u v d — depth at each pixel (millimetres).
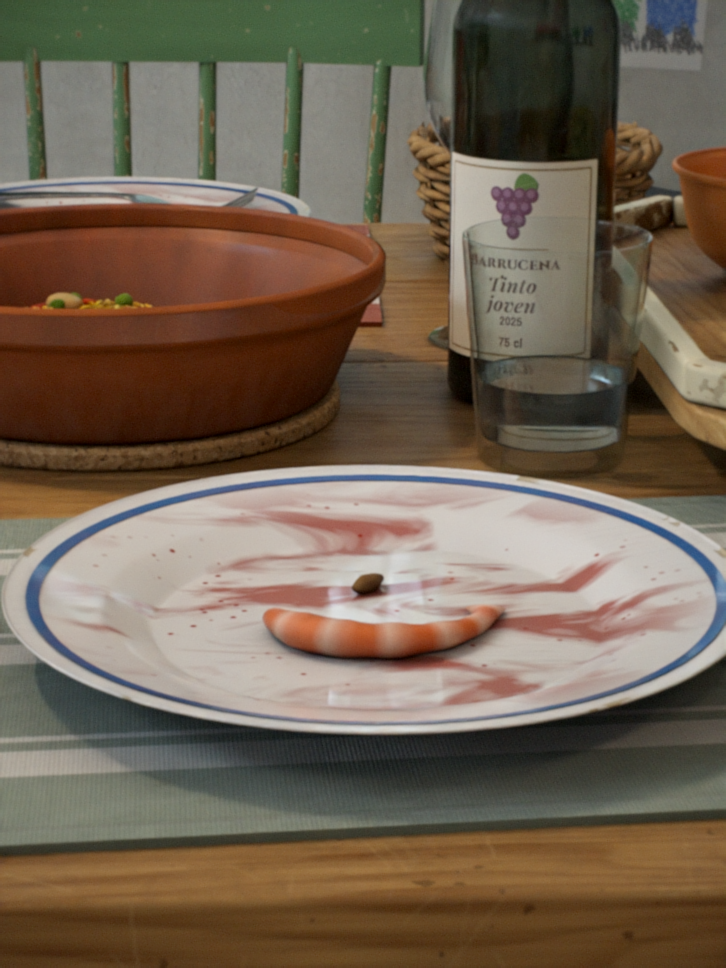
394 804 567
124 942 524
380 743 605
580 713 572
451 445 897
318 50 1646
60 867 538
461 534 747
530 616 683
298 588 706
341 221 3200
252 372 857
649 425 927
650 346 866
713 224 979
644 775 585
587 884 530
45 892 525
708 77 3165
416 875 534
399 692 623
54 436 855
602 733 612
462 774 585
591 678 610
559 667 642
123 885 529
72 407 844
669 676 599
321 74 3131
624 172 1182
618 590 692
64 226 1034
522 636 666
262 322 839
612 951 532
